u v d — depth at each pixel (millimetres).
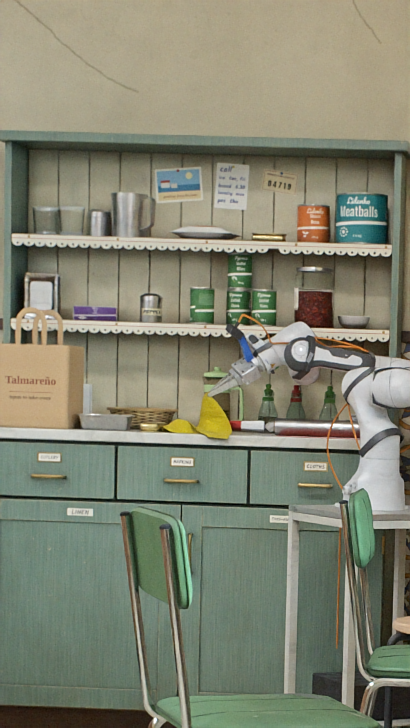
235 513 5878
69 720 6027
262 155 6219
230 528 5887
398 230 6021
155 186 6252
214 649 5920
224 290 6264
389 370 5533
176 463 5876
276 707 3818
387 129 6214
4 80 6282
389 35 6190
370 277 6230
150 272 6275
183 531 3555
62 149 6249
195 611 5911
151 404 6310
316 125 6228
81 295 6296
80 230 6279
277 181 6224
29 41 6266
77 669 5953
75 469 5900
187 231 6104
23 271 6259
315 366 5879
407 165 6219
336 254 6232
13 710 6036
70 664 5953
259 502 5871
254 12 6212
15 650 5961
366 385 5552
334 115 6221
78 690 5954
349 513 4457
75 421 5997
